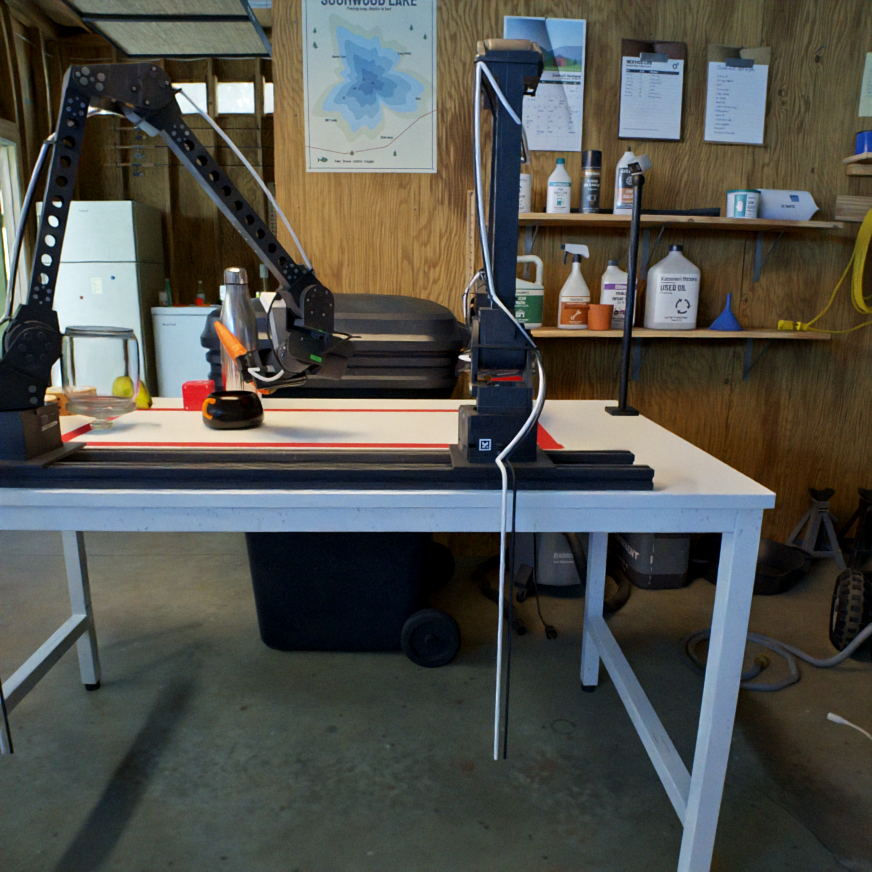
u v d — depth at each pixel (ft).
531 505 3.086
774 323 8.557
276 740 5.359
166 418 4.683
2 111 16.403
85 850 4.216
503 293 3.146
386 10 7.514
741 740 5.371
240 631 7.043
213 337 5.618
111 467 3.051
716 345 8.581
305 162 7.842
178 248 20.352
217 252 20.160
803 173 8.156
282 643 6.558
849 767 5.023
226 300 4.733
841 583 6.521
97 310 17.876
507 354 3.161
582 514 3.135
